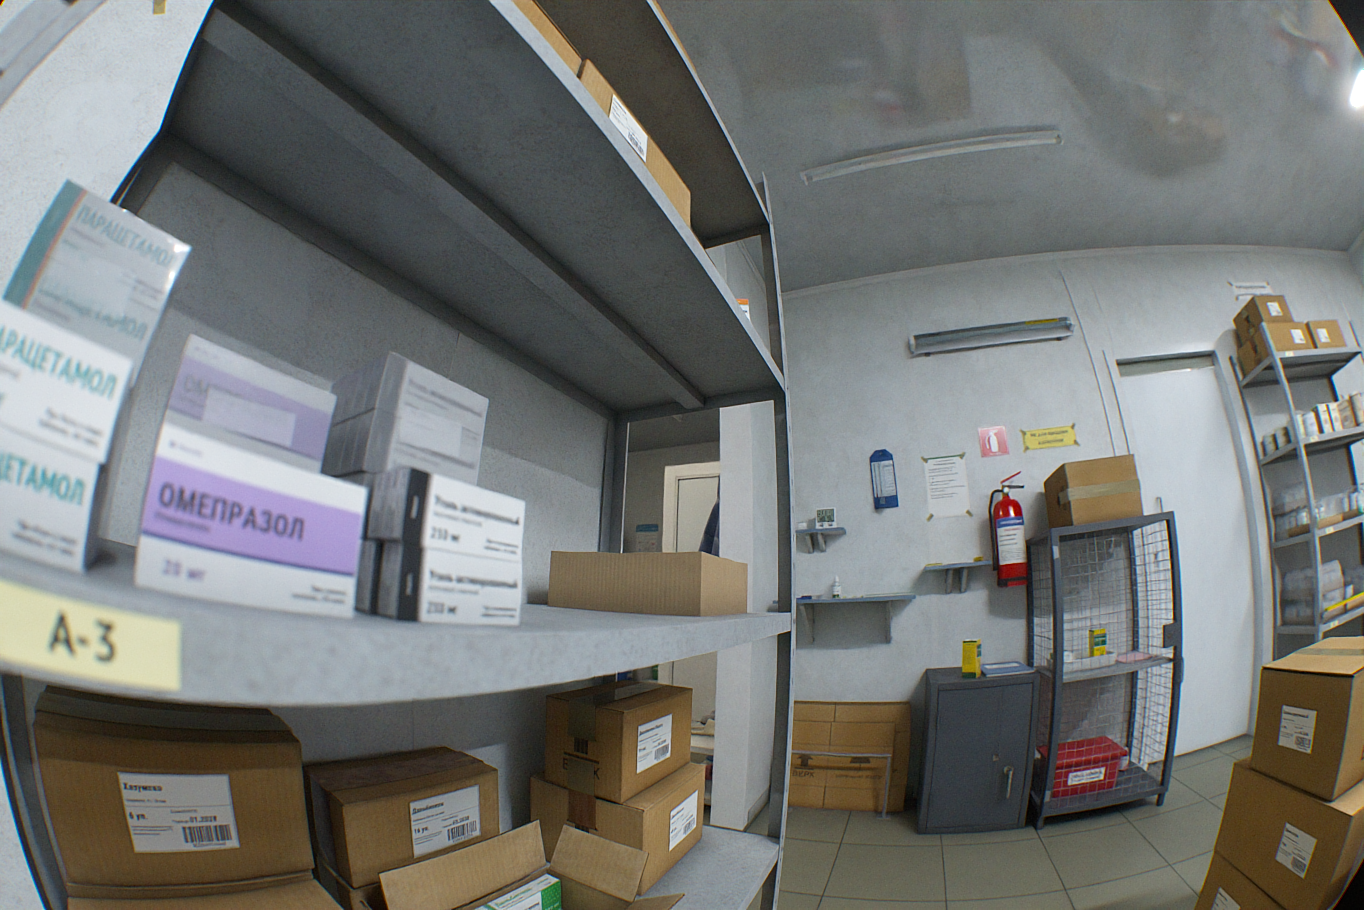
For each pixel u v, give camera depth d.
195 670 0.091
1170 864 0.499
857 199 1.934
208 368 0.175
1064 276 1.922
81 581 0.066
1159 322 1.583
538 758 0.727
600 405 1.029
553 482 0.876
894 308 2.382
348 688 0.142
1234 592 1.130
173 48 0.209
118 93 0.168
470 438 0.330
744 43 1.247
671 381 0.875
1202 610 1.227
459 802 0.434
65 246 0.080
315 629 0.136
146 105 0.210
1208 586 1.236
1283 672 0.267
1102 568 1.554
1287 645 0.799
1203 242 1.402
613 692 0.712
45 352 0.063
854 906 0.948
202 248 0.327
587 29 0.576
